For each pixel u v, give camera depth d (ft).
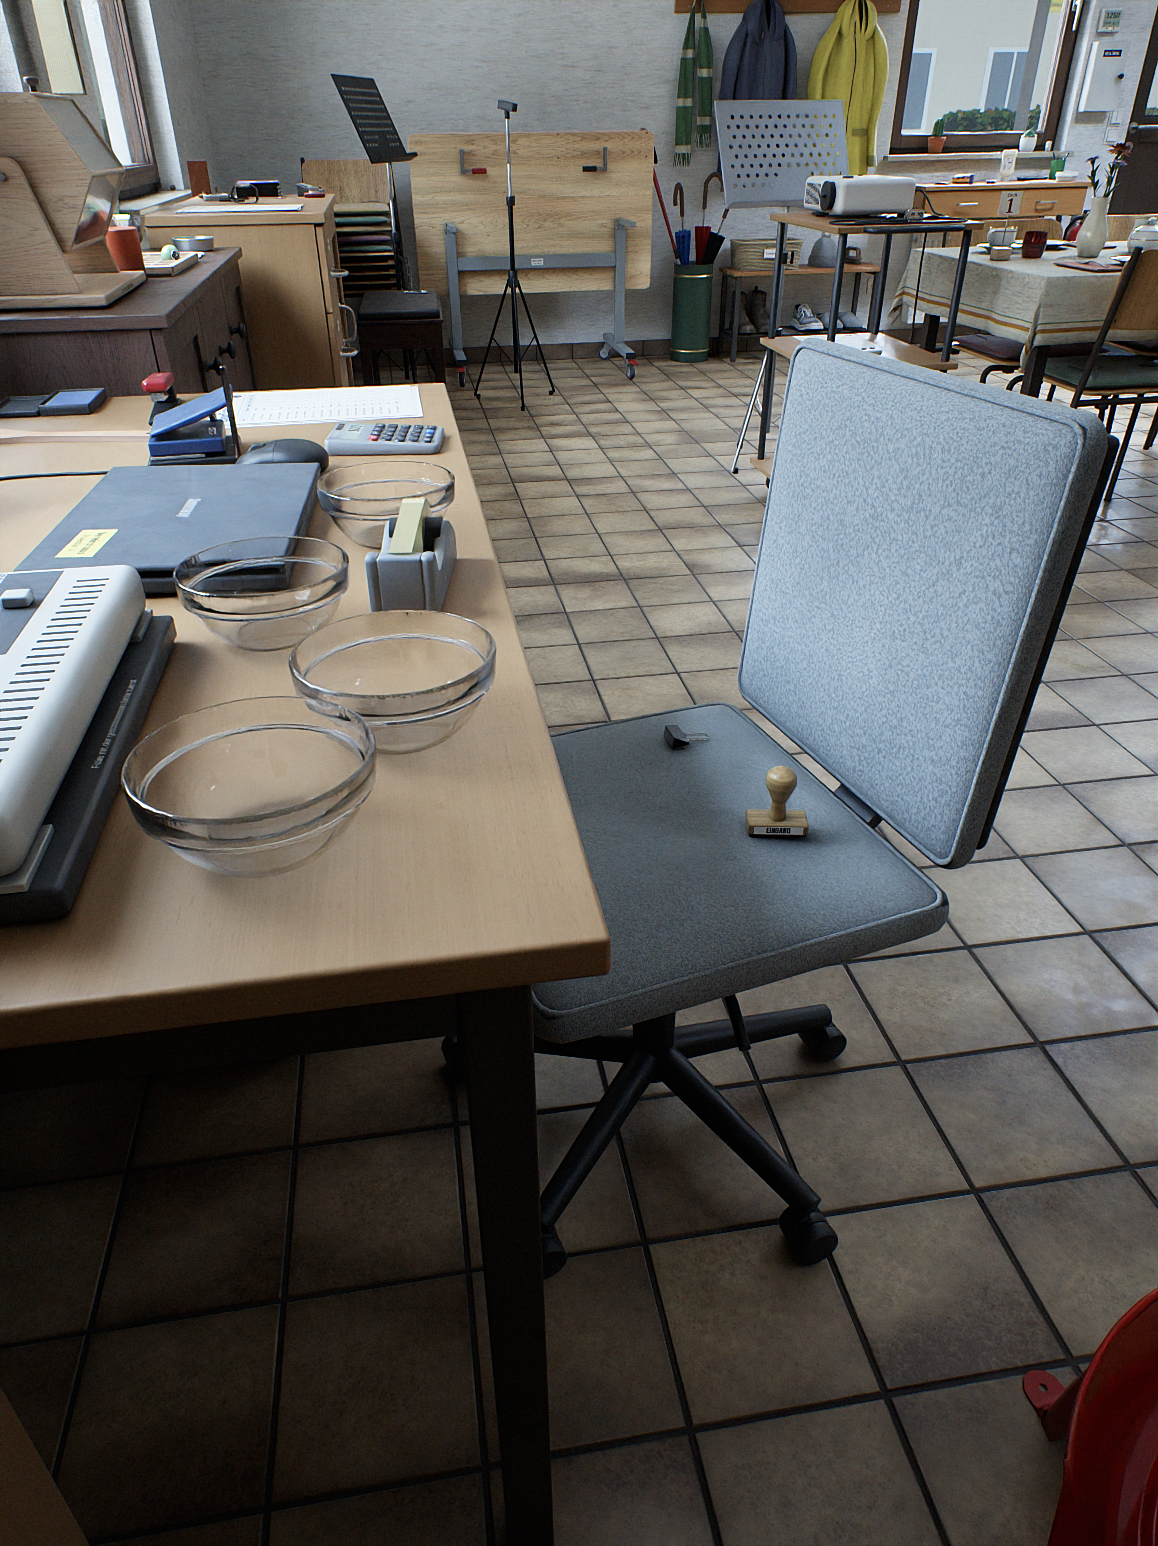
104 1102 4.489
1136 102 18.722
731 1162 4.188
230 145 16.515
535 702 2.423
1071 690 7.646
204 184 11.148
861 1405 3.391
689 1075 4.092
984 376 10.936
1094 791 6.486
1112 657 8.111
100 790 1.981
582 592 9.394
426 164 16.229
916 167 18.297
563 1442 3.305
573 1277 3.776
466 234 16.826
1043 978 5.071
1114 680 7.775
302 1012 1.791
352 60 16.195
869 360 3.311
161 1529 3.123
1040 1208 3.998
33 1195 4.101
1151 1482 2.401
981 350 11.212
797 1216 3.764
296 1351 3.562
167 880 1.858
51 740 1.889
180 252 7.427
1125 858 5.891
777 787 3.354
